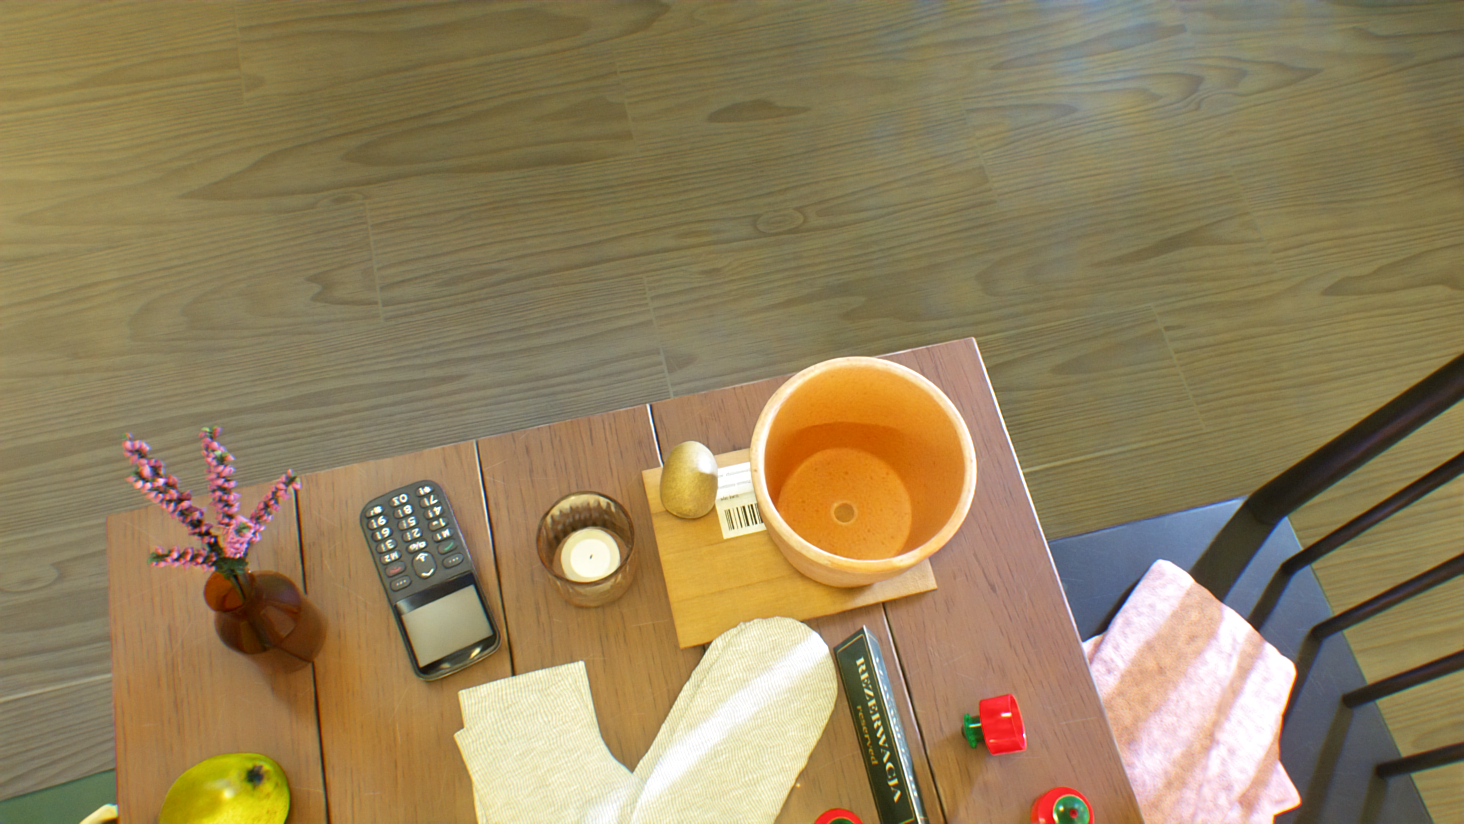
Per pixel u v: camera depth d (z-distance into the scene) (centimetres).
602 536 84.8
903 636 85.0
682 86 193.9
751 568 86.0
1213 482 171.0
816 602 85.3
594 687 82.7
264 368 171.5
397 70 192.6
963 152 191.3
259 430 167.8
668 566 85.8
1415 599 165.6
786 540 75.7
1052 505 168.6
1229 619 113.9
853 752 81.8
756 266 181.5
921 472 84.9
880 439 86.8
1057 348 178.3
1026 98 195.9
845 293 180.4
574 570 83.8
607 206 184.5
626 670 83.3
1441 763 104.5
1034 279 182.7
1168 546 119.1
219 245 178.9
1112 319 180.6
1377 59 202.1
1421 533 169.4
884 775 79.2
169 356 171.6
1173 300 182.3
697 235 183.2
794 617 84.8
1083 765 82.1
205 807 71.9
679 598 85.0
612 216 183.8
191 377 170.5
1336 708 113.6
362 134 187.6
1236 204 189.6
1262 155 193.5
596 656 83.6
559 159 187.4
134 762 79.6
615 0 200.1
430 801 79.4
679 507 84.2
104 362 170.8
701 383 173.5
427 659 81.8
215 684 81.8
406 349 173.6
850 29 199.9
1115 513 168.5
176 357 171.6
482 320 176.0
